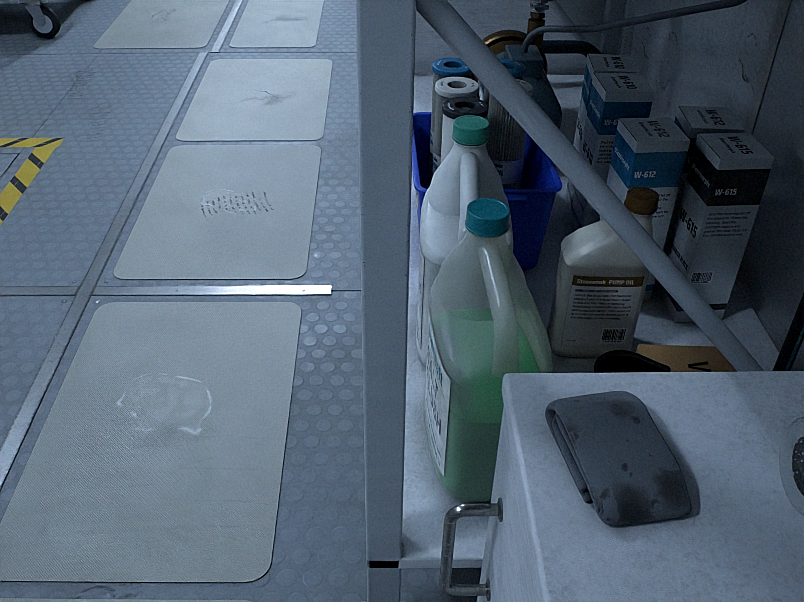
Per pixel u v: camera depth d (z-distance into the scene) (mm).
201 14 2711
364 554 1002
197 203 1689
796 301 1058
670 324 1118
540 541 474
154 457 1124
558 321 1027
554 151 542
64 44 2477
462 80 1161
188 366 1278
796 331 957
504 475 599
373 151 530
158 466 1111
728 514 491
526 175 1310
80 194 1720
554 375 592
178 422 1179
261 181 1768
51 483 1083
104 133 1963
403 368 649
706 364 944
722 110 1080
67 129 1981
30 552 994
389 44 486
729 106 1260
